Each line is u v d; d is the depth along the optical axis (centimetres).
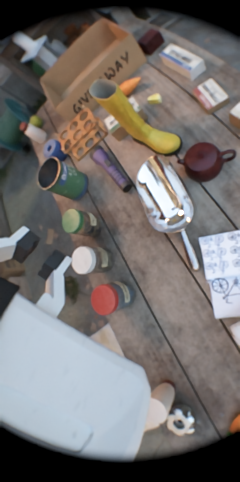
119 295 54.0
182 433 41.0
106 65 60.4
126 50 58.3
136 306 55.5
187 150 48.5
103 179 67.0
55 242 190.4
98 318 155.6
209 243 46.5
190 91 54.9
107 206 64.7
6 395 7.2
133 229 58.9
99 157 63.0
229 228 46.1
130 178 61.7
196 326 47.0
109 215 63.9
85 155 72.7
